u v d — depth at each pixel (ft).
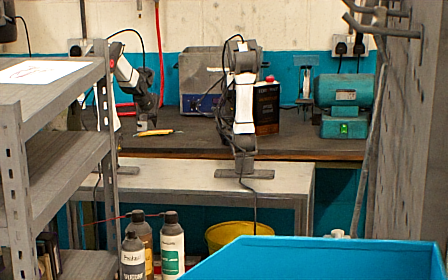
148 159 9.997
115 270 7.073
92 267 6.937
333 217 12.688
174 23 11.942
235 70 8.715
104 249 13.665
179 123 11.345
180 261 6.795
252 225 11.970
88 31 12.226
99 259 7.082
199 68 11.288
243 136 9.094
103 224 13.479
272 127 10.614
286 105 11.999
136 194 9.102
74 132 6.802
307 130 10.734
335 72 11.795
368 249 1.660
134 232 6.433
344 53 11.448
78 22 12.200
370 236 3.810
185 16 11.872
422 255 1.646
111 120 6.718
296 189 8.777
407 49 2.520
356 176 12.356
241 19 11.742
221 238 12.022
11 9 11.872
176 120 11.500
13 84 5.723
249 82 8.790
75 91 5.726
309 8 11.517
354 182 12.411
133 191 9.088
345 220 12.671
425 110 2.002
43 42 12.424
